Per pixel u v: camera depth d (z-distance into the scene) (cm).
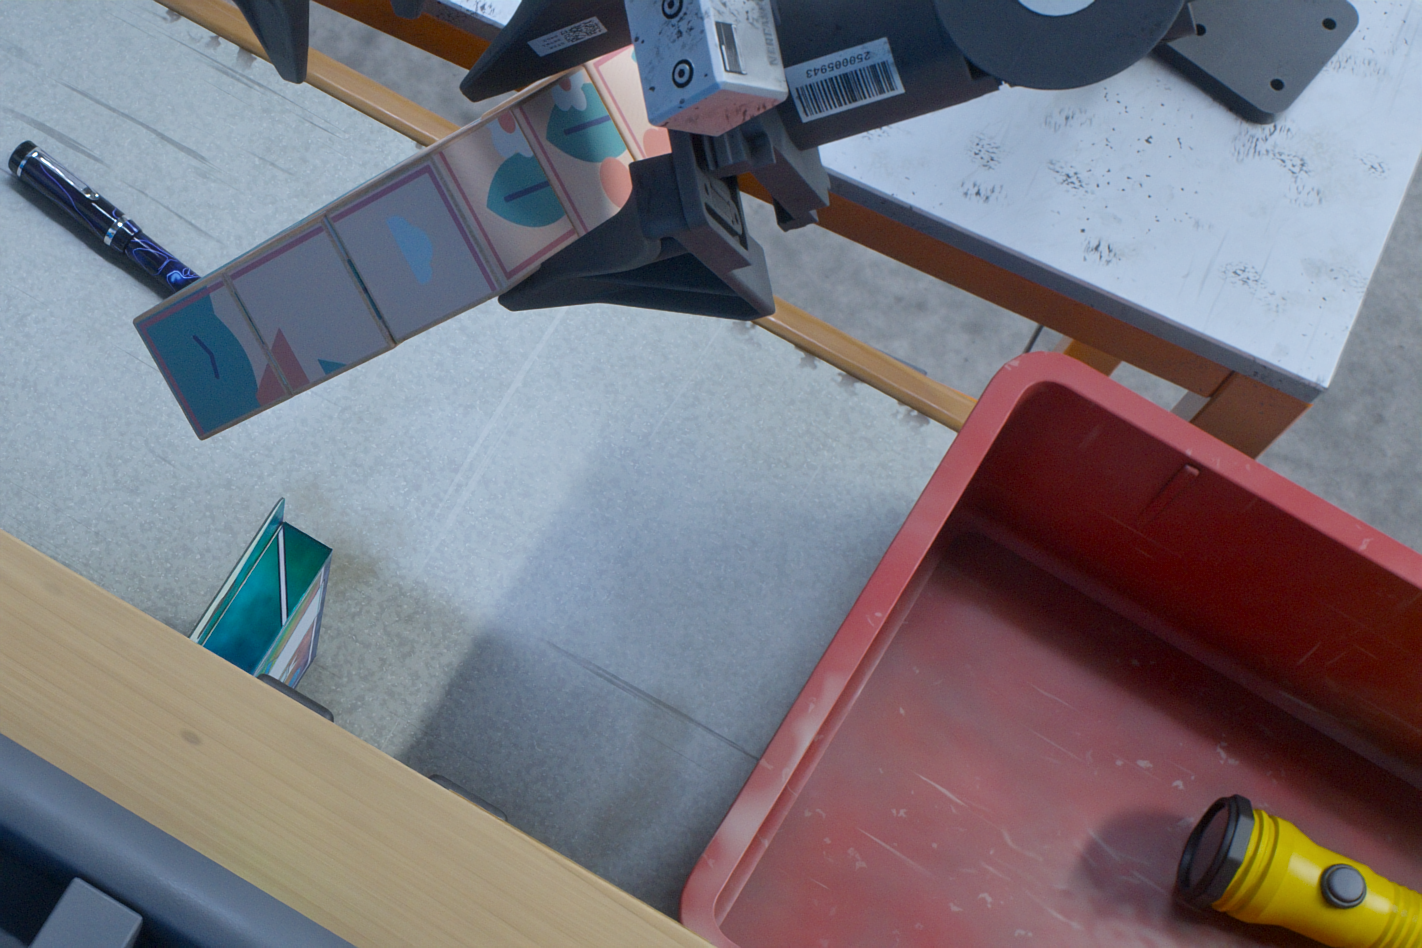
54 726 73.6
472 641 100.9
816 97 66.8
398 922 71.8
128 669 74.2
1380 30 110.6
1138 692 100.1
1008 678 100.2
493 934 71.7
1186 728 99.6
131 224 105.4
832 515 102.8
